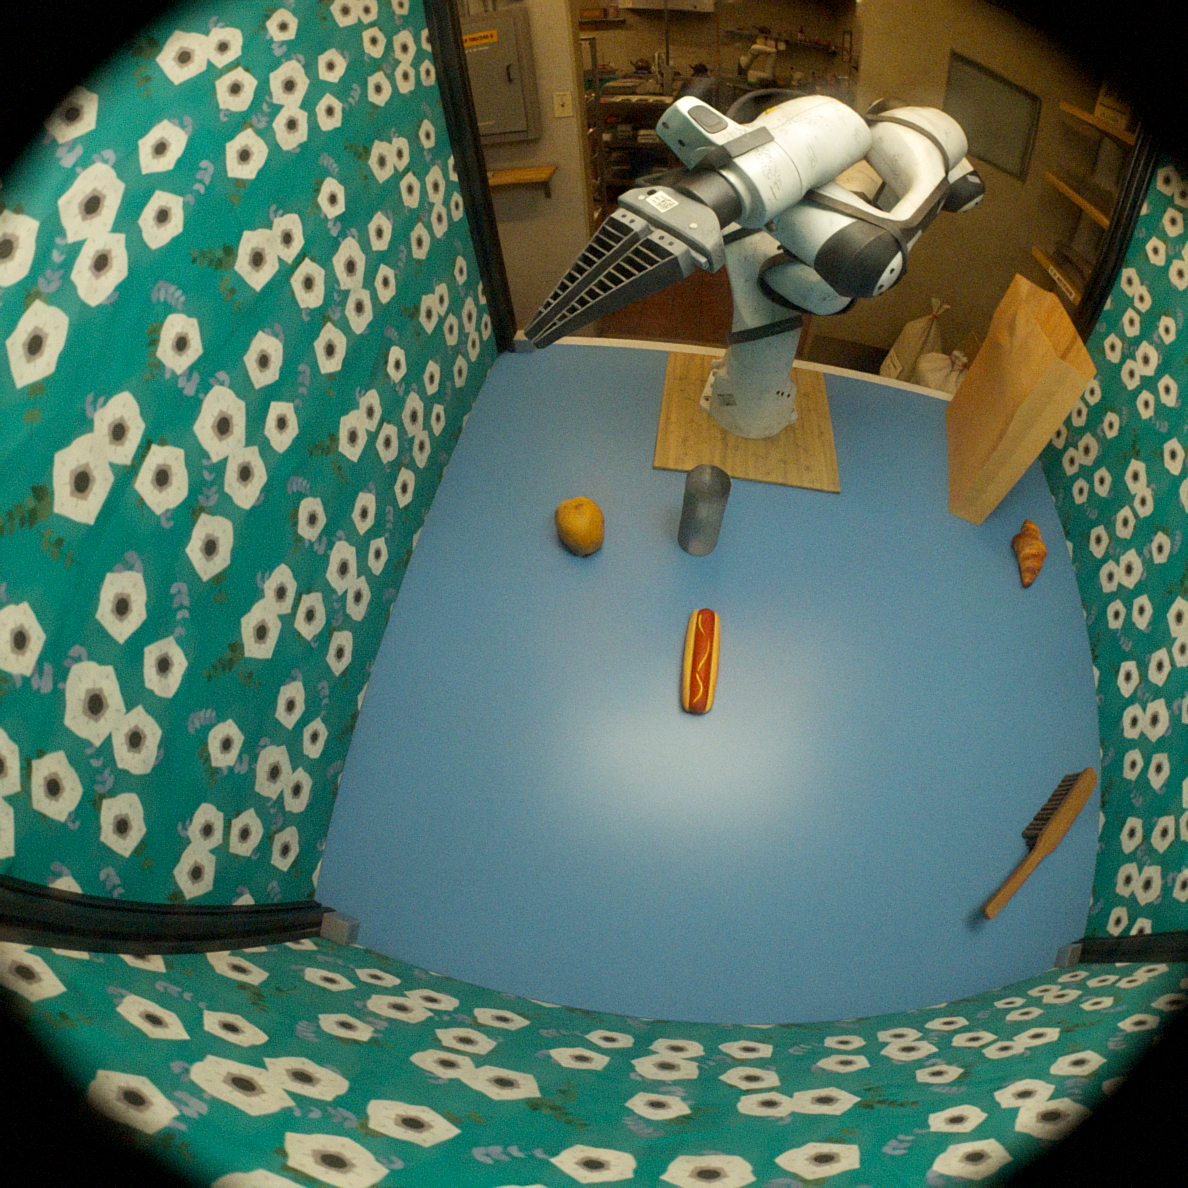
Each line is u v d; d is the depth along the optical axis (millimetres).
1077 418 681
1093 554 653
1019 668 647
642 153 2984
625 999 499
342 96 339
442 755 658
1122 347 483
